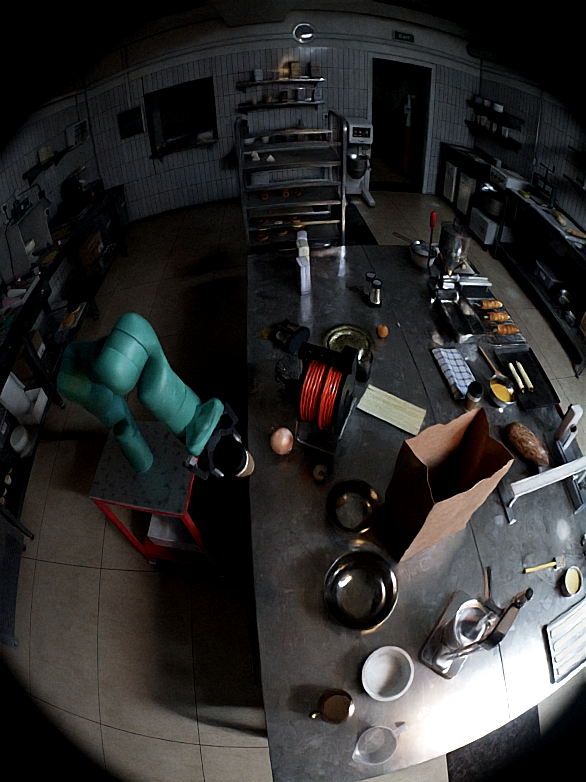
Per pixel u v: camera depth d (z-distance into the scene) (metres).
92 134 3.463
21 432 1.954
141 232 4.372
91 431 2.321
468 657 0.740
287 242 2.063
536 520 0.960
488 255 3.725
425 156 4.460
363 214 4.263
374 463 1.142
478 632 0.649
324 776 0.574
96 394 0.765
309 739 0.648
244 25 2.843
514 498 0.951
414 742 0.611
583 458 0.942
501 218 3.316
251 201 1.976
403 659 0.735
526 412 1.233
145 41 2.677
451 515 0.769
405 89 5.965
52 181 2.755
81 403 0.685
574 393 2.383
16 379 2.039
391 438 1.196
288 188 2.003
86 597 1.595
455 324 1.548
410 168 5.853
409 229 4.017
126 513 1.944
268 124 4.007
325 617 0.860
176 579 1.717
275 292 1.717
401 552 0.933
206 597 1.664
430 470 0.940
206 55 3.092
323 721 0.679
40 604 1.506
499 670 0.693
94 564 1.727
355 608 0.868
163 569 1.747
